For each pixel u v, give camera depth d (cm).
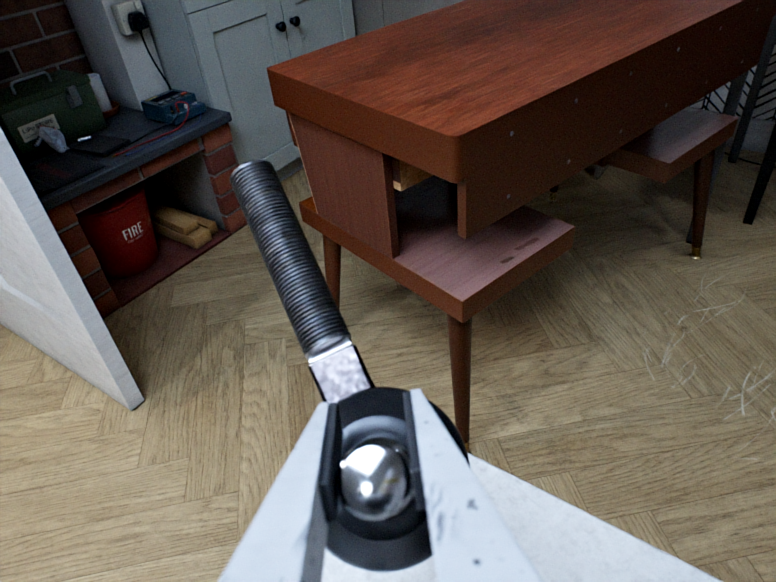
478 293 102.6
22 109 163.2
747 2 121.8
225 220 204.6
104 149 167.5
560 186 215.8
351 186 111.4
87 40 190.2
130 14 177.2
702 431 127.0
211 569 111.7
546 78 94.9
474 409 136.7
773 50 205.0
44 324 146.2
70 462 134.6
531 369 145.2
